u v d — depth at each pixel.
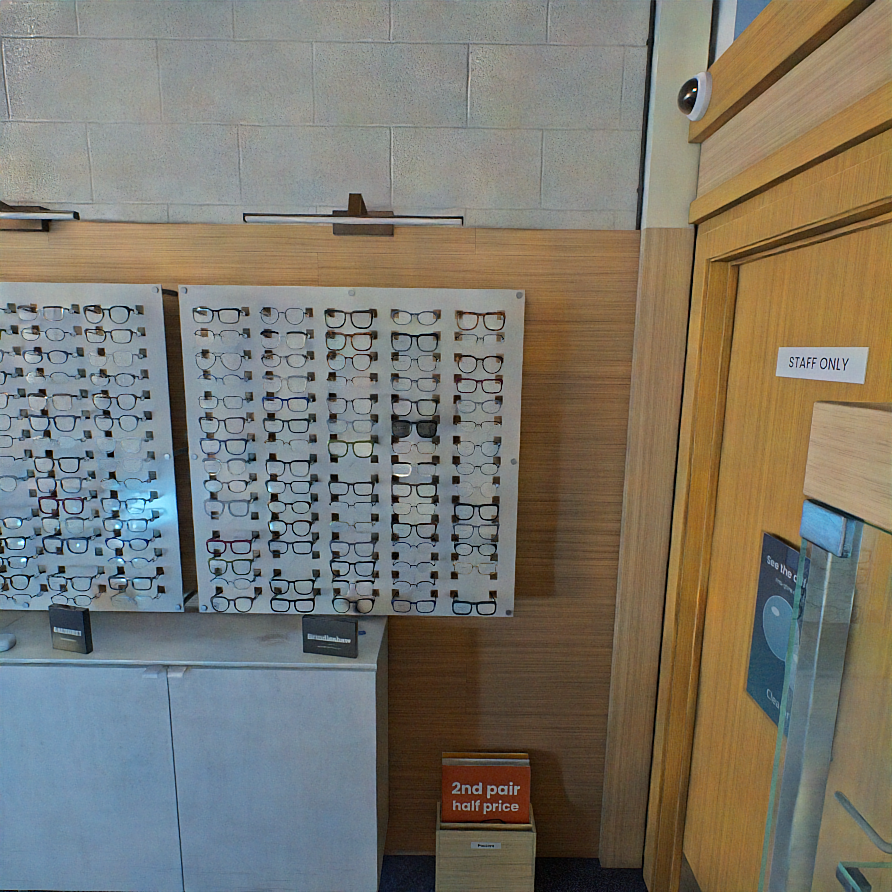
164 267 1.728
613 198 1.707
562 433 1.811
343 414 1.682
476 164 1.692
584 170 1.694
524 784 1.908
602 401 1.793
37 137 1.682
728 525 1.608
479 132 1.677
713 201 1.501
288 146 1.685
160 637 1.751
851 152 1.024
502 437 1.693
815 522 0.409
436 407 1.619
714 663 1.680
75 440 1.640
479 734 1.995
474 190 1.704
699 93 1.485
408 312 1.571
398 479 1.839
